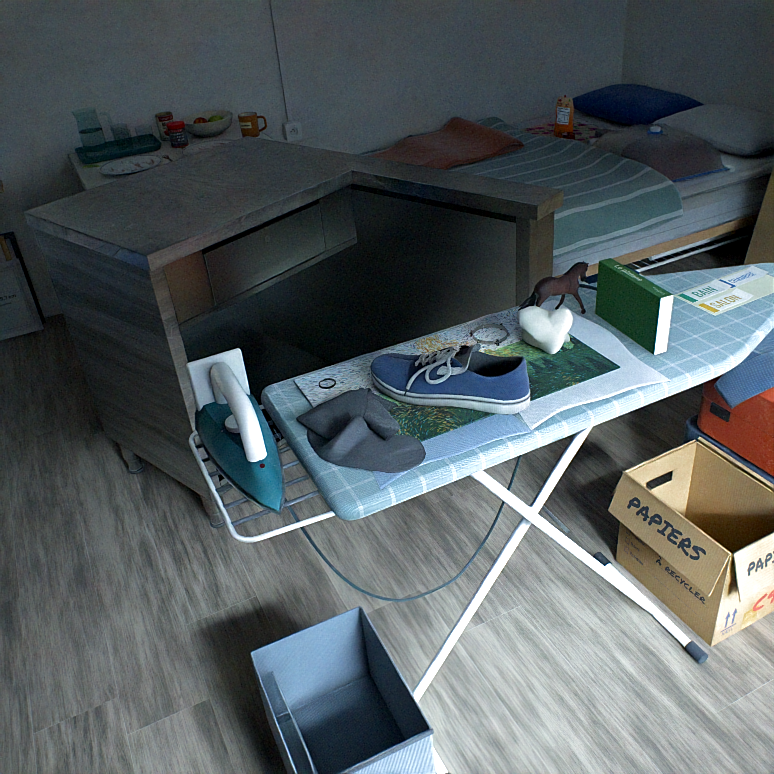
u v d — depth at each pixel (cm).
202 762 167.4
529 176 326.2
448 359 120.3
